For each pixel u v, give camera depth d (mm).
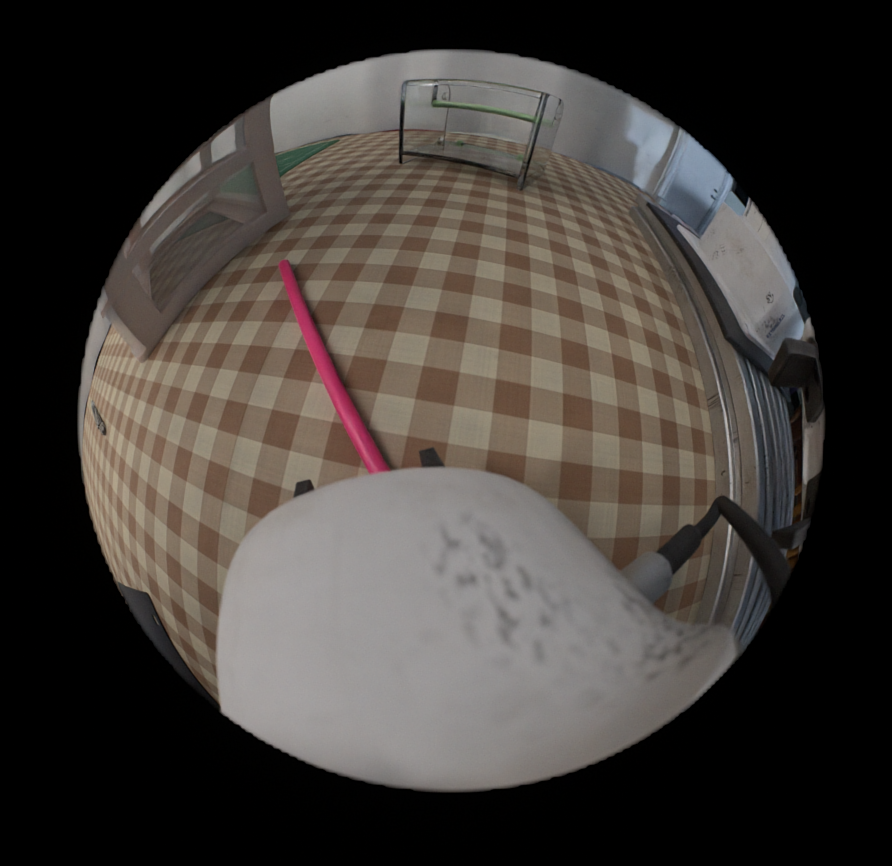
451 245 155
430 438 114
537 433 118
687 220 1692
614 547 104
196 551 83
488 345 130
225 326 125
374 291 137
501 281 146
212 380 113
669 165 201
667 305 164
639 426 124
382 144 248
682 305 160
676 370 141
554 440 118
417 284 140
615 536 105
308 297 134
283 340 124
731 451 108
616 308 151
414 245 152
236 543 90
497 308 139
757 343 107
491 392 123
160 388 107
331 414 113
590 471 115
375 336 127
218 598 78
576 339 137
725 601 72
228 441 104
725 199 927
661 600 94
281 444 107
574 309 145
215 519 91
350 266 143
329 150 247
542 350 133
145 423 98
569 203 202
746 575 62
